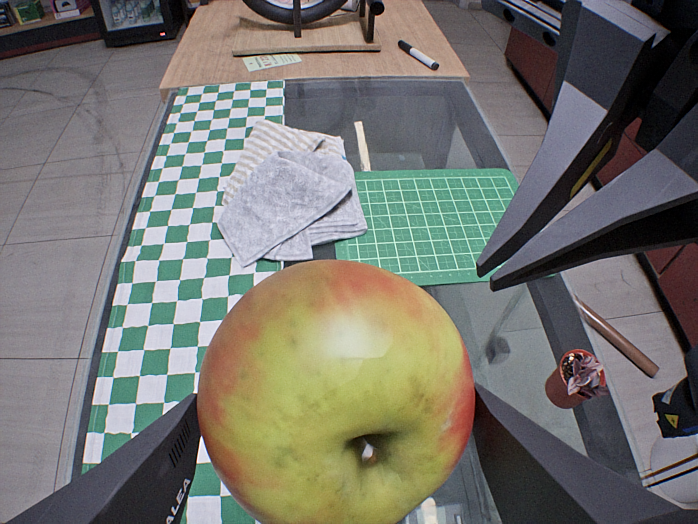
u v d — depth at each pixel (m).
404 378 0.086
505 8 0.146
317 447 0.084
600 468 0.072
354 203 0.596
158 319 0.499
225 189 0.613
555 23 0.135
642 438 1.279
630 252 0.123
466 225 0.605
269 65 0.889
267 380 0.085
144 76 2.671
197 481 0.387
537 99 2.557
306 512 0.084
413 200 0.633
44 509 0.062
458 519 0.506
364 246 0.576
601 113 0.106
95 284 1.621
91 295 1.587
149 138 2.223
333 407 0.084
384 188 0.648
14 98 2.583
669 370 1.437
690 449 1.028
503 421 0.092
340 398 0.084
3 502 1.074
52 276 1.636
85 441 0.411
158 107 2.419
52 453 1.196
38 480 1.135
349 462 0.091
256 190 0.555
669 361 1.461
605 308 1.614
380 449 0.097
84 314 1.532
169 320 0.499
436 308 0.102
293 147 0.611
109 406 0.428
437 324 0.096
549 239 0.106
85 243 1.752
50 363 1.395
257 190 0.554
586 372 0.413
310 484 0.083
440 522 0.508
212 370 0.094
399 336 0.089
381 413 0.086
